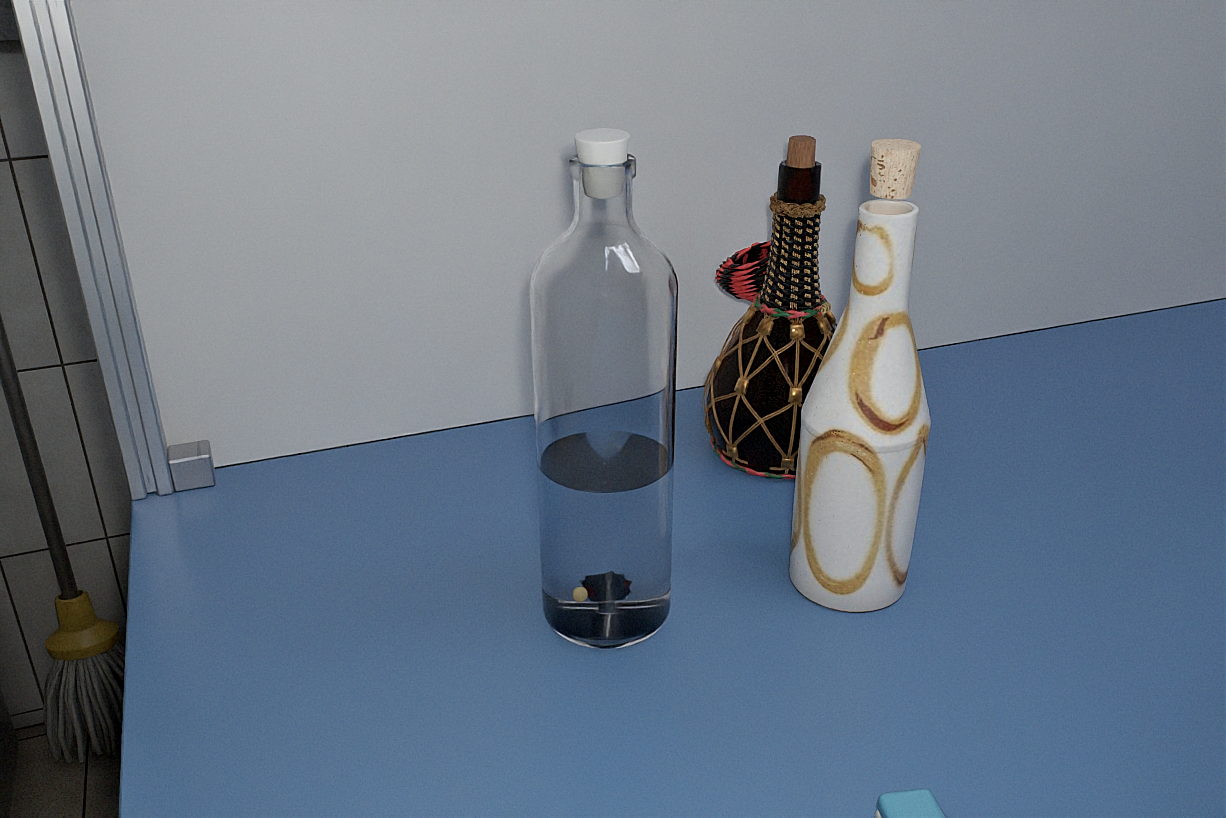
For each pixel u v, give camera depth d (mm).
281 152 777
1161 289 1126
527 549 764
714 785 575
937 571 739
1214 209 1103
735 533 780
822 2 866
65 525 1736
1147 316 1121
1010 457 872
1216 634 681
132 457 806
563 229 875
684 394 972
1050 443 892
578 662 660
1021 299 1068
